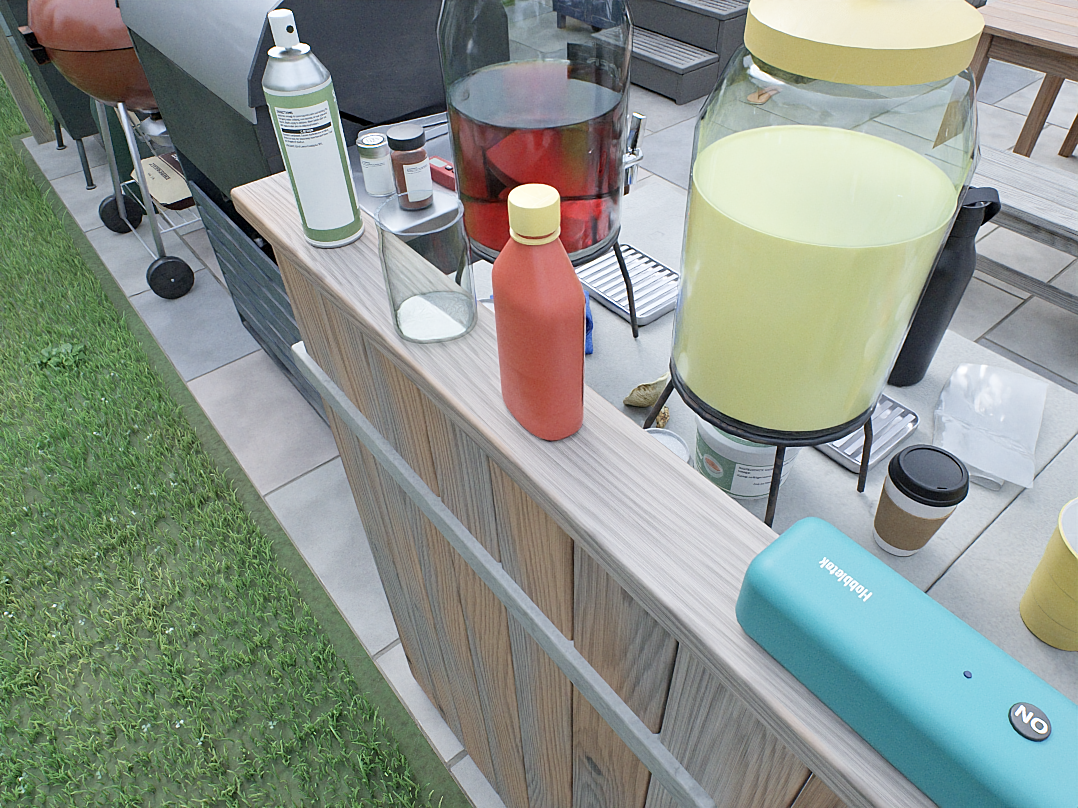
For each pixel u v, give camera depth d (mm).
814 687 363
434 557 902
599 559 460
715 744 501
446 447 667
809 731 364
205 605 1699
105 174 3325
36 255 2841
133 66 2197
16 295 2627
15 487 1972
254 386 2268
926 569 690
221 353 2387
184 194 2589
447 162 1290
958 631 333
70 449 2074
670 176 3178
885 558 700
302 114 605
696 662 467
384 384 731
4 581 1762
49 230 2949
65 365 2333
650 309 962
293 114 604
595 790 808
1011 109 3599
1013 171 2236
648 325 964
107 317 2538
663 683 525
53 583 1756
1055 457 789
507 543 655
